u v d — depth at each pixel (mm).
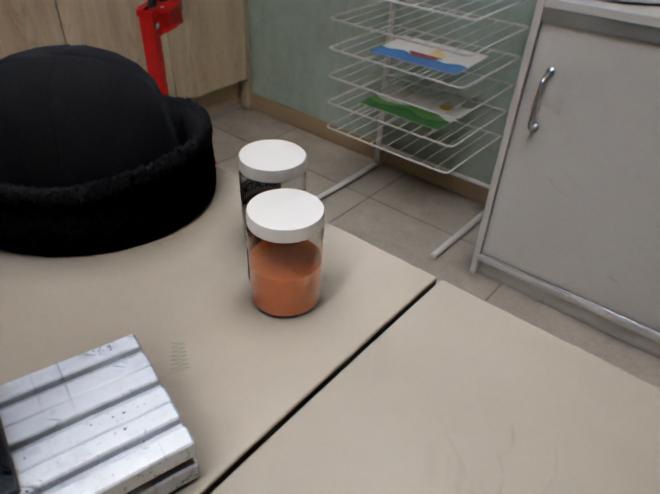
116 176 578
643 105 1297
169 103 751
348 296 574
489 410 470
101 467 378
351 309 559
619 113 1334
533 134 1483
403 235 1954
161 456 377
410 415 462
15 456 375
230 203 704
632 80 1289
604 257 1508
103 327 528
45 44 1904
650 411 478
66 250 601
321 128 2506
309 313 552
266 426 449
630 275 1486
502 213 1643
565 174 1475
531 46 1382
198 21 2314
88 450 380
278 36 2445
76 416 402
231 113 2698
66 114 577
